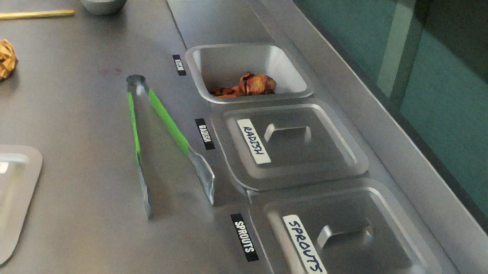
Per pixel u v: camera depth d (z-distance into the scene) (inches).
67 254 17.86
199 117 25.56
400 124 22.78
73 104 25.24
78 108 25.02
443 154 25.95
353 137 25.73
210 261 18.51
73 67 28.05
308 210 20.88
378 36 30.94
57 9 33.95
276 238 19.73
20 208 18.99
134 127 22.76
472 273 18.40
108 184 21.03
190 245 19.00
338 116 27.10
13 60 26.25
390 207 21.60
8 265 17.04
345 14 34.60
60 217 19.22
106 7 33.00
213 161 23.01
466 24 23.21
